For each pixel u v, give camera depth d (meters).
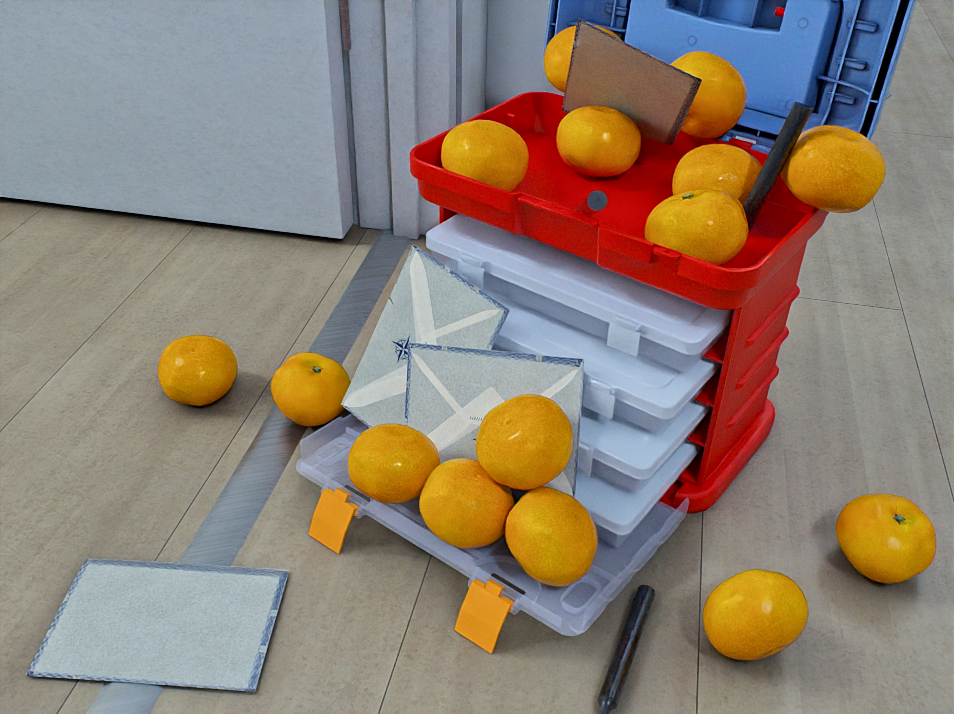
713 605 0.592
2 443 0.773
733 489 0.742
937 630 0.636
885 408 0.825
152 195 1.056
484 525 0.624
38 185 1.083
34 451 0.766
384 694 0.591
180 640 0.617
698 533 0.704
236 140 0.991
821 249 1.049
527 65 1.114
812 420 0.811
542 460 0.607
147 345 0.885
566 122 0.727
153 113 0.994
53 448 0.769
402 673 0.603
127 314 0.927
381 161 1.019
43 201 1.095
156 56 0.954
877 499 0.663
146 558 0.677
